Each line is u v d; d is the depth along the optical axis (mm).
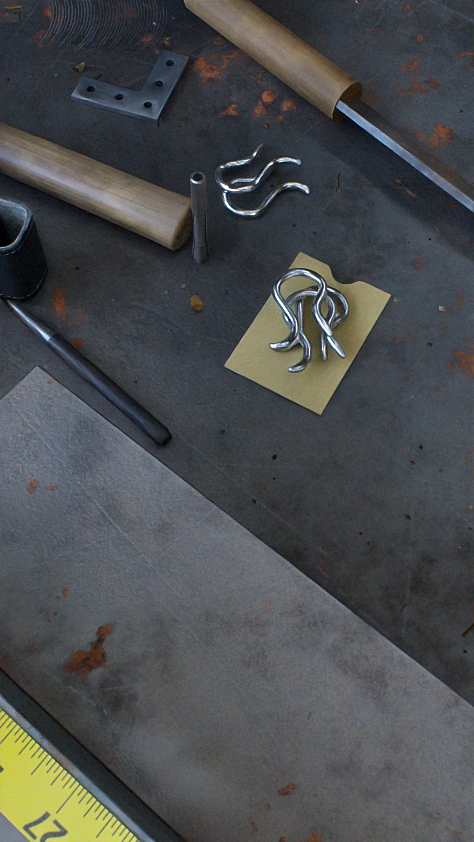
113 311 439
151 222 440
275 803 267
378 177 482
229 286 447
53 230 461
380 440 408
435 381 424
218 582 298
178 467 400
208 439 407
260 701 280
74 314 437
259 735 275
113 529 306
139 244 458
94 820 215
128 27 534
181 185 477
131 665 285
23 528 305
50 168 451
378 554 383
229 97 508
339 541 385
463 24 540
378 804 267
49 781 219
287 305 423
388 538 387
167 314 438
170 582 297
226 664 285
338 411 415
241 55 524
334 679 284
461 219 470
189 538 305
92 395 417
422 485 398
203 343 431
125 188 444
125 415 408
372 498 395
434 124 501
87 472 315
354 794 268
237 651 287
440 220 469
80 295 443
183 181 478
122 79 513
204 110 503
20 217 420
